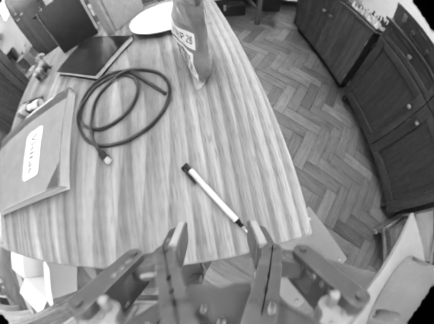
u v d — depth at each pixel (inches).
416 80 14.13
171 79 11.46
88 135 10.65
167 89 10.93
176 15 7.51
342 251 30.08
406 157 21.70
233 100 10.42
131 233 8.35
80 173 9.76
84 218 8.78
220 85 10.89
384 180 29.13
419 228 22.43
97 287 2.35
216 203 8.54
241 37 53.99
